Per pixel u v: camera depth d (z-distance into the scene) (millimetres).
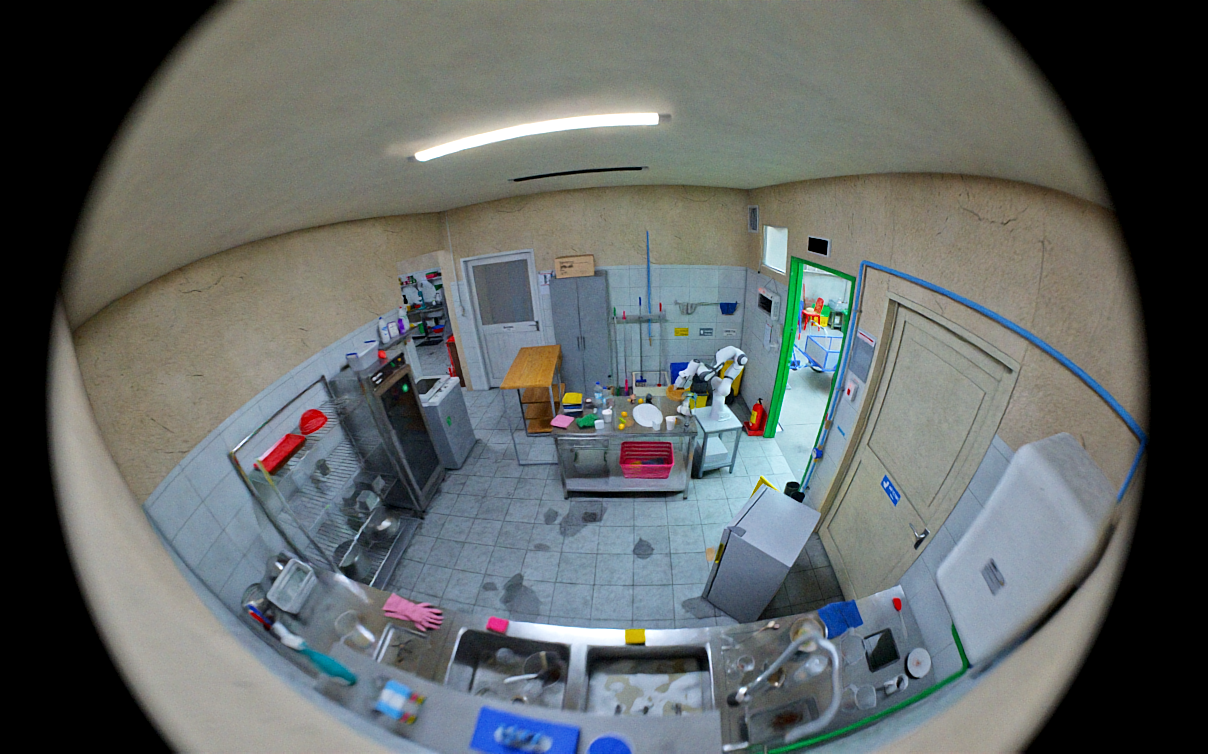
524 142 1353
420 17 256
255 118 276
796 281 2815
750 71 555
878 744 200
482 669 1344
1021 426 560
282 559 1408
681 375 2795
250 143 355
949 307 977
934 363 1203
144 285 488
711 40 431
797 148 1259
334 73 309
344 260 2369
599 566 2489
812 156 1346
